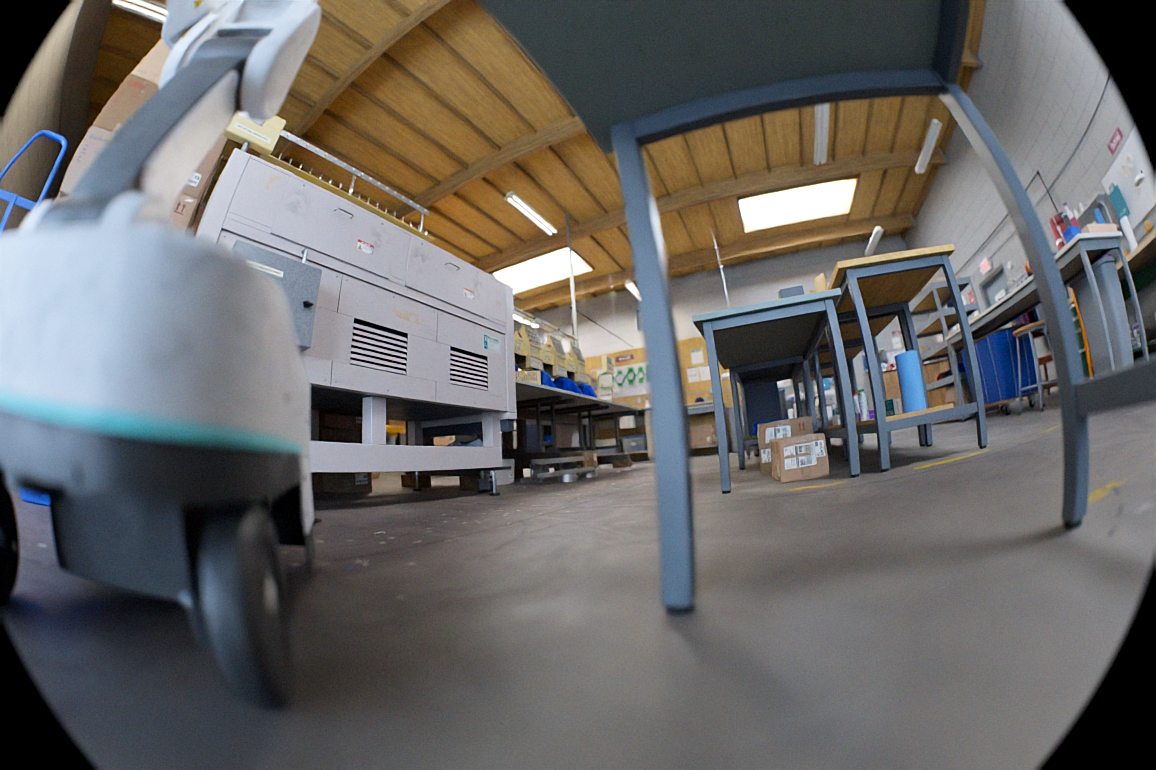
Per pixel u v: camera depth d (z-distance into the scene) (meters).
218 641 0.128
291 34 0.316
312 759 0.123
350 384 1.377
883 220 6.172
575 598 0.517
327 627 0.353
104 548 0.160
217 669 0.179
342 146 4.299
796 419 1.941
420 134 4.344
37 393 0.064
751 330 1.792
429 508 1.601
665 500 0.455
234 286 0.206
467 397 1.985
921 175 4.590
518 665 0.318
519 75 3.690
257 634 0.152
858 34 0.305
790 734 0.151
